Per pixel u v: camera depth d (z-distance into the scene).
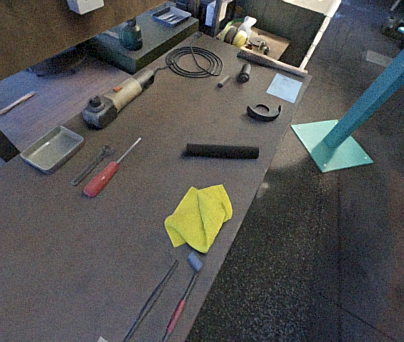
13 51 0.434
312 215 1.474
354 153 1.833
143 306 0.388
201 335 1.044
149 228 0.469
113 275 0.411
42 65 0.684
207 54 0.892
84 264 0.417
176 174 0.554
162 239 0.458
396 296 1.235
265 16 1.317
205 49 0.913
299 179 1.635
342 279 1.257
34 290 0.385
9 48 0.426
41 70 0.696
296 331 1.092
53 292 0.386
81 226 0.456
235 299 1.145
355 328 1.126
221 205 0.506
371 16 3.820
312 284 1.225
